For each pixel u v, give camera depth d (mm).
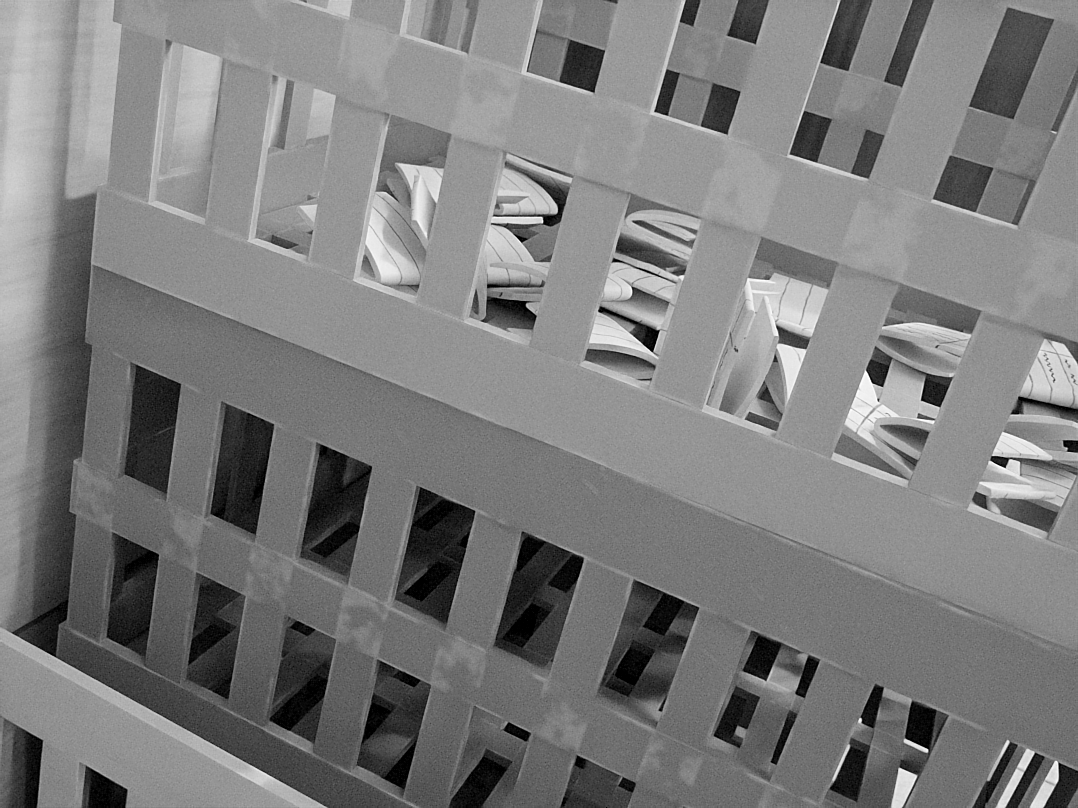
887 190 330
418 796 465
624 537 393
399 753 525
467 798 801
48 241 462
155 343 444
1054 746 359
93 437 472
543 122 359
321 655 573
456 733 448
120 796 681
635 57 344
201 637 698
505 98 361
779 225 344
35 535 522
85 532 490
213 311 424
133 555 600
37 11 414
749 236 349
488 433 401
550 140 360
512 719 434
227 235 412
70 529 544
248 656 476
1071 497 340
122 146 417
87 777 548
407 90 371
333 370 417
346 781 475
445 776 456
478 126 367
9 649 450
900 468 402
